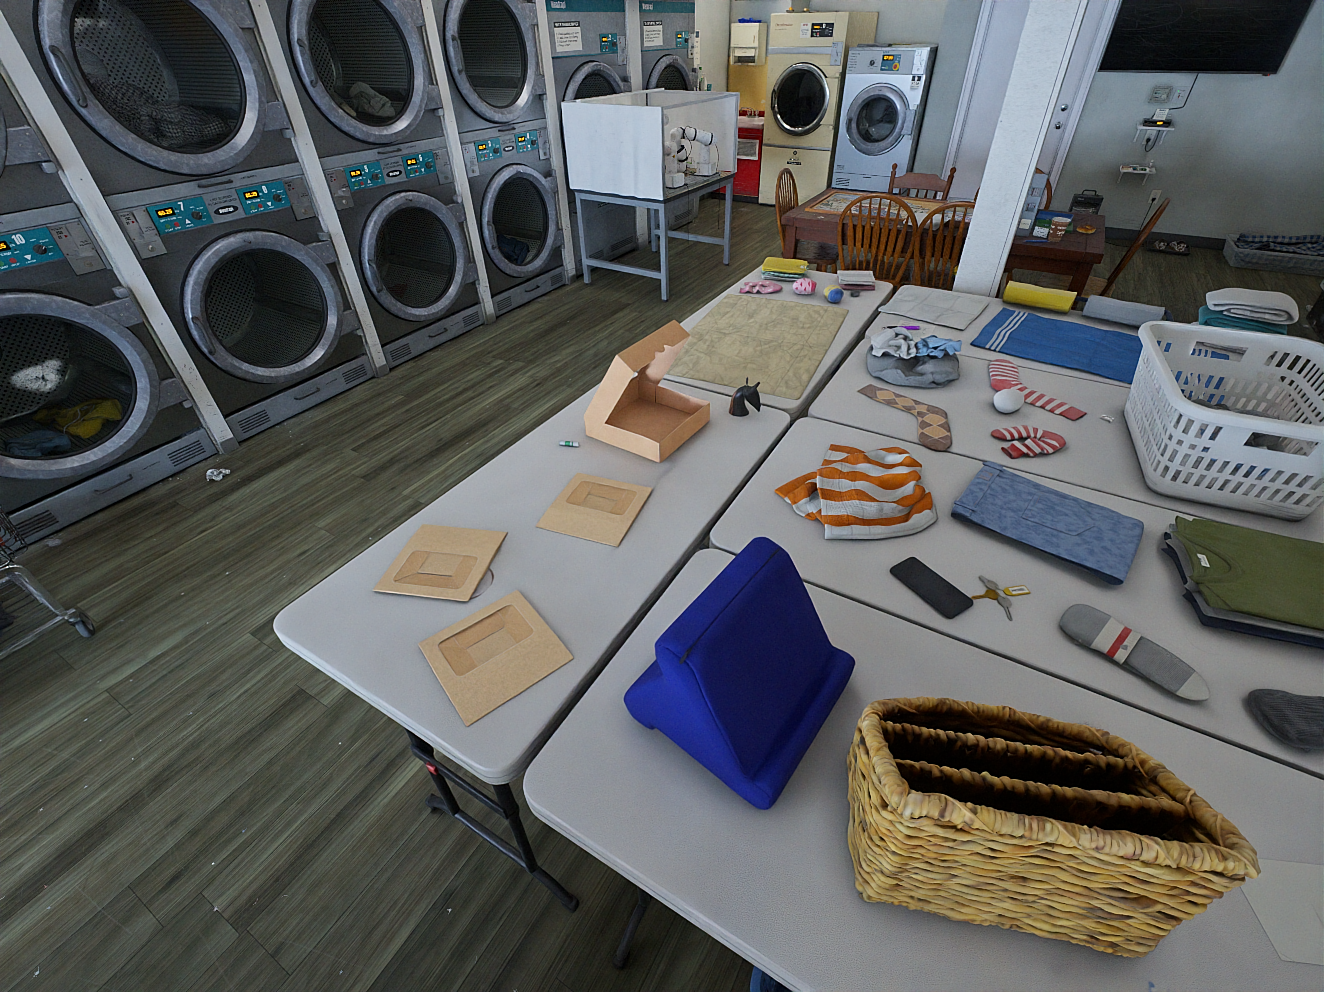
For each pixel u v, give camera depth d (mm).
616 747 934
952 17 5652
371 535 2605
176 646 2148
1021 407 1731
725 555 1268
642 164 4187
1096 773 756
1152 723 951
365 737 1859
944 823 617
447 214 3831
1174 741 927
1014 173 2236
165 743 1854
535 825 1645
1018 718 840
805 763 909
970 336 2125
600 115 4171
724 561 1254
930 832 629
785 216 3852
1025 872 647
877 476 1422
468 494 1449
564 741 943
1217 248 5570
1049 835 585
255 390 3191
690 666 791
